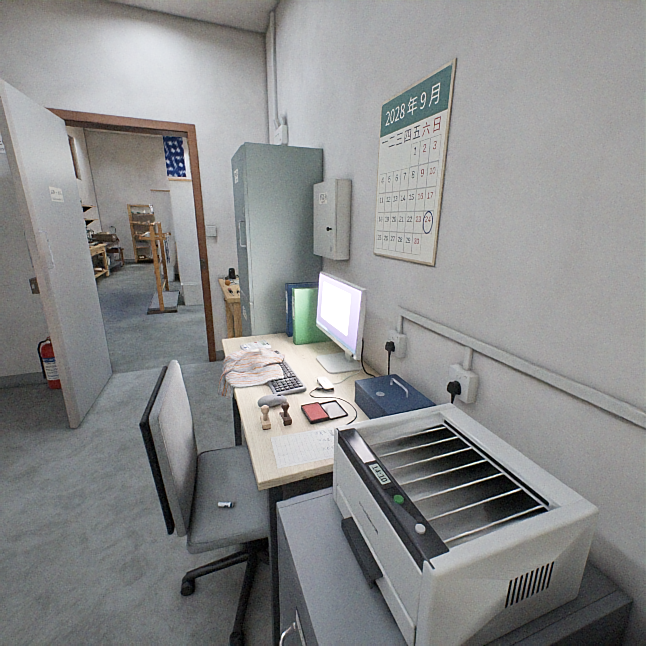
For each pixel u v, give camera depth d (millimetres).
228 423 2467
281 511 866
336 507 879
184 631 1244
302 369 1604
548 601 642
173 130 2885
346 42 1588
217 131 3006
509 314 886
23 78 2509
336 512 864
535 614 637
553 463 813
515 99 821
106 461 2085
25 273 2803
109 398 2800
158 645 1206
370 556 689
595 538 742
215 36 2829
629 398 657
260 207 1924
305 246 2075
